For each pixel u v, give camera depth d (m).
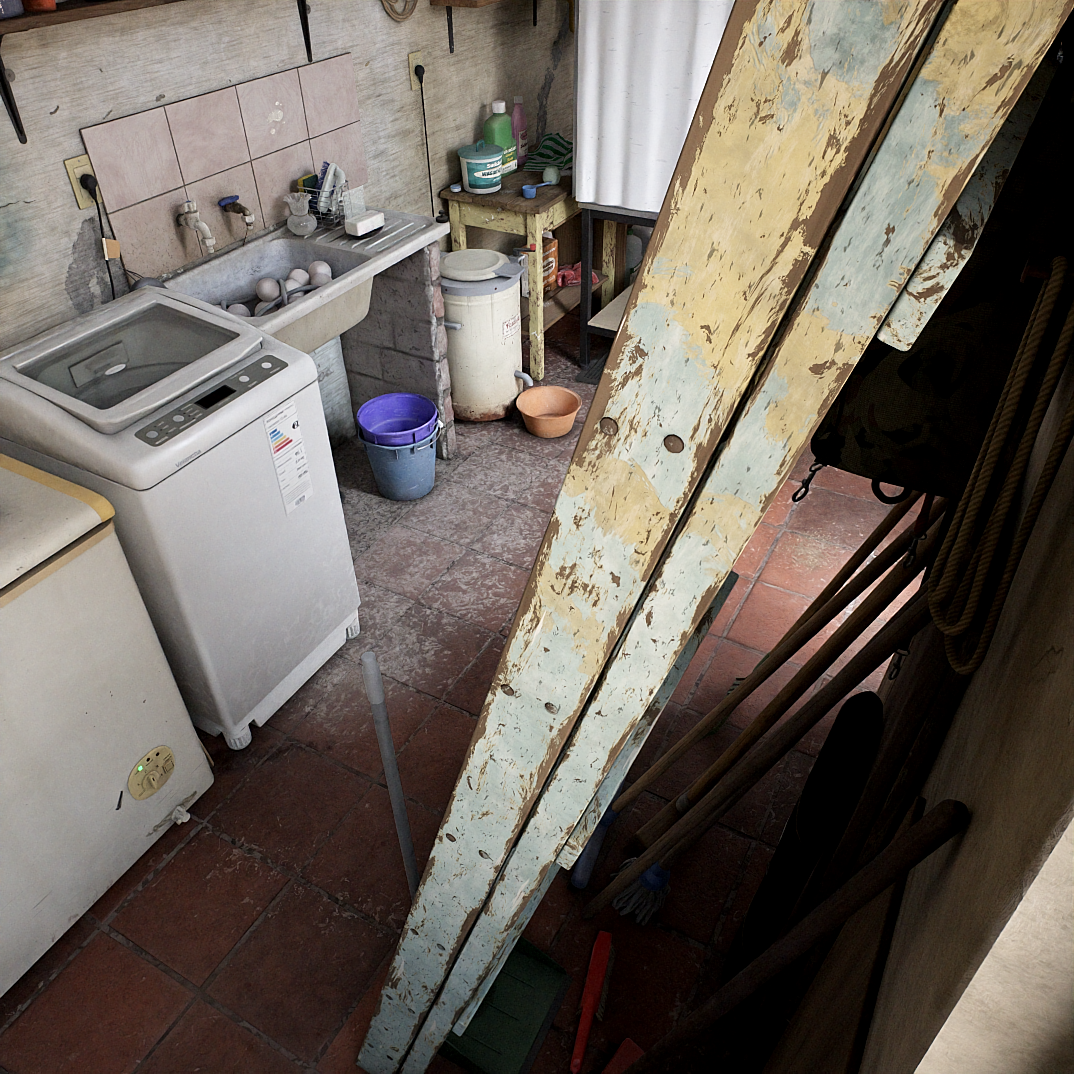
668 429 0.508
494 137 3.495
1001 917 0.482
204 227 2.439
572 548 0.602
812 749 2.255
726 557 0.539
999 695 0.741
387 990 1.345
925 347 0.875
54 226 2.173
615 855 2.033
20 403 1.794
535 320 3.629
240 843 2.080
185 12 2.312
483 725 0.786
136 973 1.843
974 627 1.005
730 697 1.642
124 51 2.198
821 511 3.038
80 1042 1.739
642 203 3.280
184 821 2.058
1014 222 0.782
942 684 1.063
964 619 0.775
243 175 2.620
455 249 3.630
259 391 1.949
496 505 3.104
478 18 3.398
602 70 3.081
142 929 1.918
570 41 4.040
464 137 3.546
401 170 3.264
